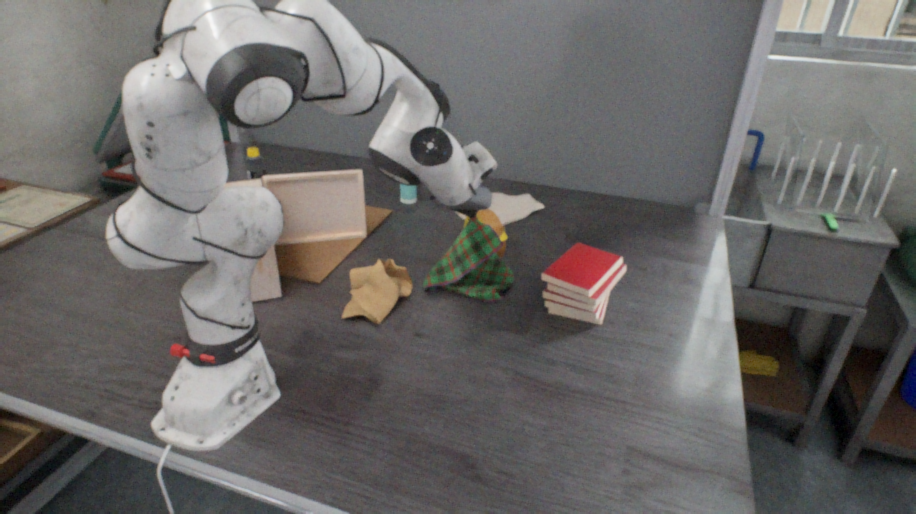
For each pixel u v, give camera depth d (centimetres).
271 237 93.2
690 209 177.1
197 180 76.7
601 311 128.3
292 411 103.5
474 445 97.4
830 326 242.4
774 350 237.0
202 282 94.9
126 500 191.2
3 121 208.8
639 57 163.7
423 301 133.3
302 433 99.2
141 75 67.3
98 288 136.0
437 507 87.2
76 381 109.3
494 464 94.1
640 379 111.9
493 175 196.2
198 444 95.8
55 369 112.1
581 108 175.8
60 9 220.8
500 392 108.3
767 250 186.2
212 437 97.0
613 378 112.0
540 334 123.4
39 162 223.9
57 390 107.2
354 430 99.9
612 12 160.7
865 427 199.5
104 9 237.8
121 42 248.0
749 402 212.9
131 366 113.1
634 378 112.1
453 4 174.3
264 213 91.2
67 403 104.4
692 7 153.7
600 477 92.2
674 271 146.0
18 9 206.7
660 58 162.0
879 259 176.1
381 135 101.5
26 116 216.1
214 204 88.7
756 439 217.2
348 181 150.7
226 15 65.5
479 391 108.4
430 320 127.1
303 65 70.2
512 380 111.1
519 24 170.5
